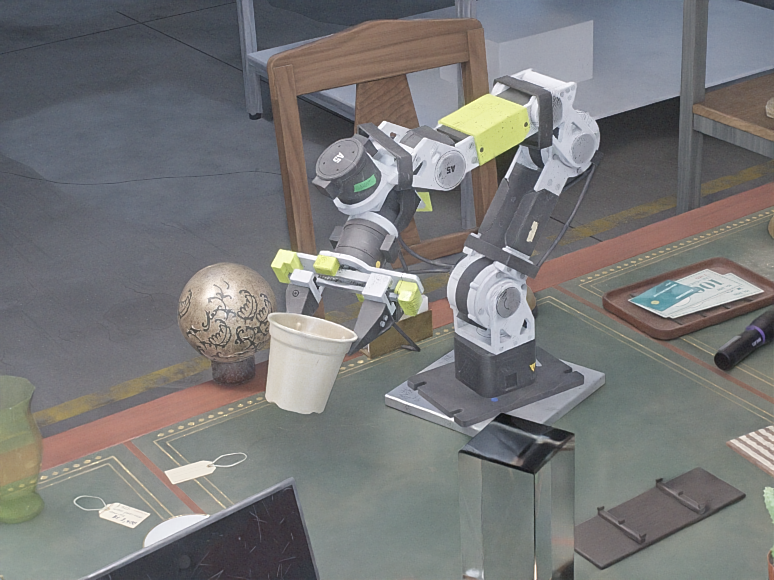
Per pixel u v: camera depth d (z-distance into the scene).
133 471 1.770
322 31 6.018
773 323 1.954
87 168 4.800
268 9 6.344
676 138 4.779
